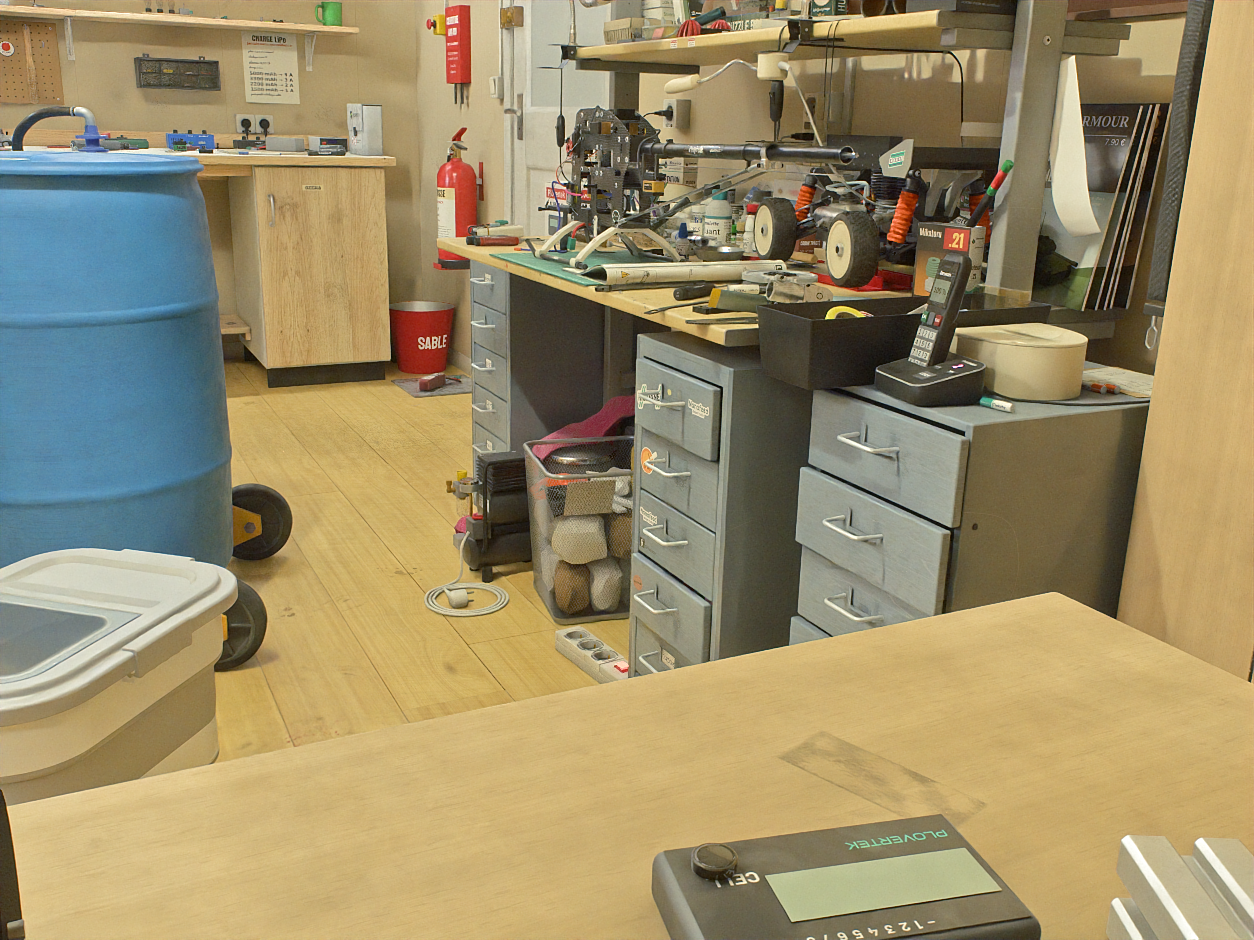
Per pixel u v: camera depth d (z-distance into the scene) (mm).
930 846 308
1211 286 1277
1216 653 1319
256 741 1930
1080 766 378
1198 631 1337
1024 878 321
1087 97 1851
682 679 430
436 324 4653
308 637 2317
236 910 300
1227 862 279
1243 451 1262
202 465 2226
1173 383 1333
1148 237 1777
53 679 1160
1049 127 1600
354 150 4456
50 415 2020
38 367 1994
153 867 316
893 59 2249
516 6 3829
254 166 4127
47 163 1926
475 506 3125
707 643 1664
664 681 428
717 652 1647
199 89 4447
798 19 1732
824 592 1535
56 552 1487
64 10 4104
